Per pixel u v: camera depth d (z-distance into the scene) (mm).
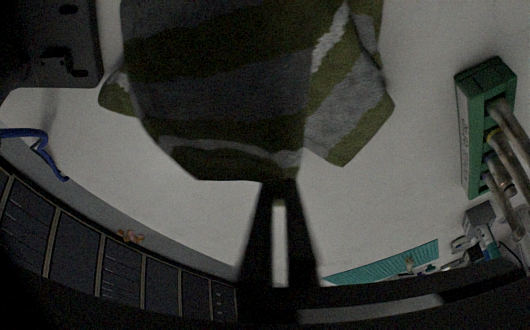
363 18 154
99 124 196
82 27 128
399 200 364
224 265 2937
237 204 308
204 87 126
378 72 170
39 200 1455
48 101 166
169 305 2264
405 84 221
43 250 1312
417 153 292
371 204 357
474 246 672
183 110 112
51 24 118
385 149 277
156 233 2210
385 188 333
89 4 121
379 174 308
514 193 231
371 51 172
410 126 259
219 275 3209
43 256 1288
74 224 1713
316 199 324
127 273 2013
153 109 101
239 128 121
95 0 128
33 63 131
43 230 1390
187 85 122
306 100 140
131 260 2137
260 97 132
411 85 222
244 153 103
